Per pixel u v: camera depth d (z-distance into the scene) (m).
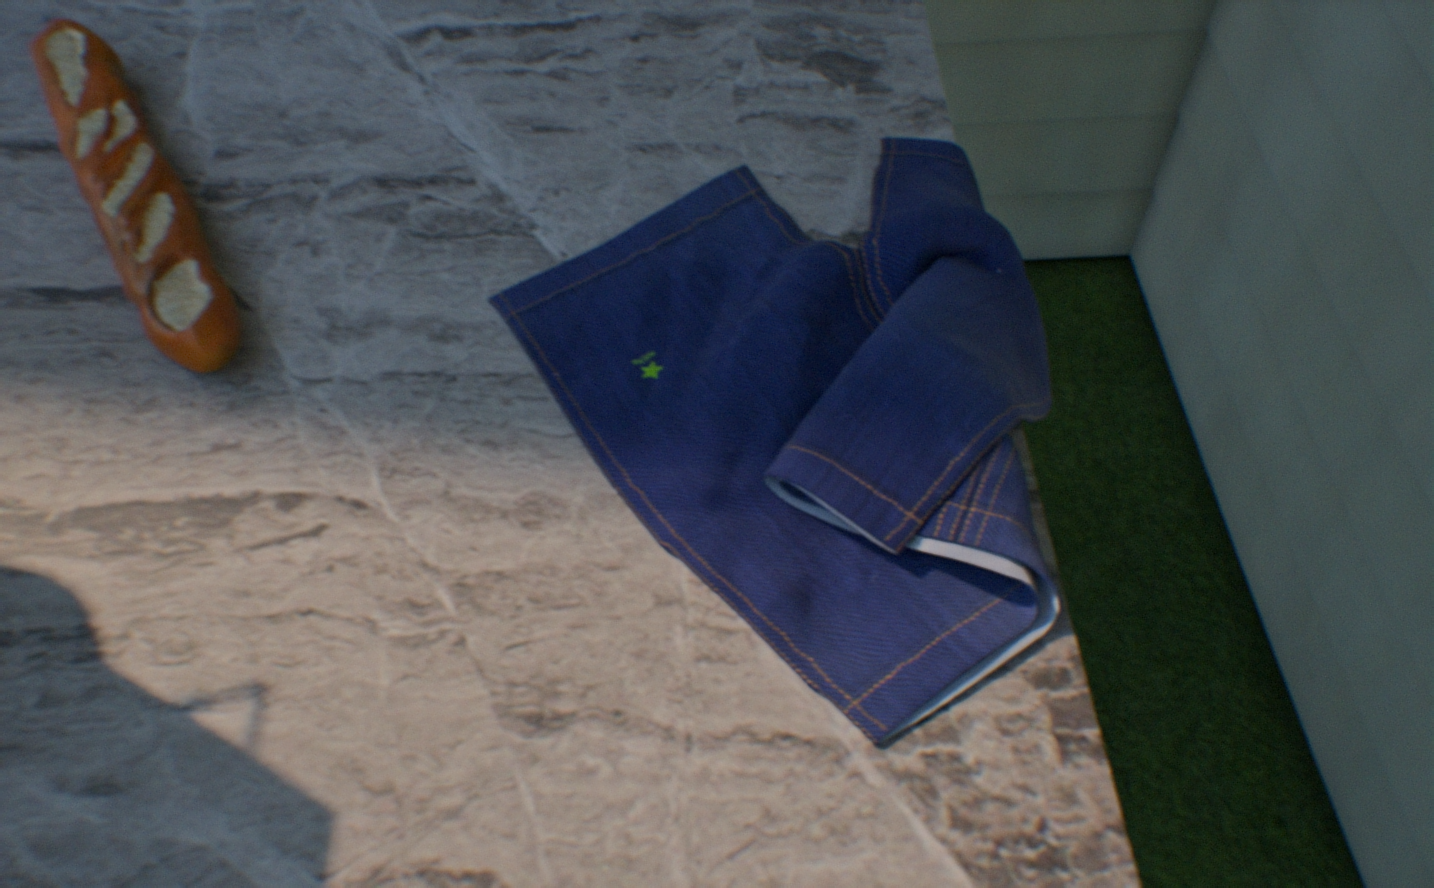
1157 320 1.792
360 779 0.472
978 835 0.457
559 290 0.617
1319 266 1.361
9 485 0.553
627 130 0.692
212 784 0.472
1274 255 1.464
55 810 0.467
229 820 0.463
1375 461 1.280
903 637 0.501
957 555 0.510
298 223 0.649
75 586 0.523
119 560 0.530
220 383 0.586
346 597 0.518
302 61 0.728
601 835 0.458
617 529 0.536
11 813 0.467
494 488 0.550
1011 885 0.447
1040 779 0.469
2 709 0.491
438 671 0.497
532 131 0.692
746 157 0.678
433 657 0.501
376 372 0.590
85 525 0.540
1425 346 1.196
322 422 0.572
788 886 0.446
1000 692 0.490
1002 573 0.502
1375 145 1.260
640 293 0.615
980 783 0.468
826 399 0.552
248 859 0.455
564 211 0.654
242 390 0.584
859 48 0.733
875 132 0.689
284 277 0.627
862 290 0.606
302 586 0.521
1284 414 1.456
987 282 0.606
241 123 0.696
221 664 0.500
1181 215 1.708
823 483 0.524
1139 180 1.786
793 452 0.535
